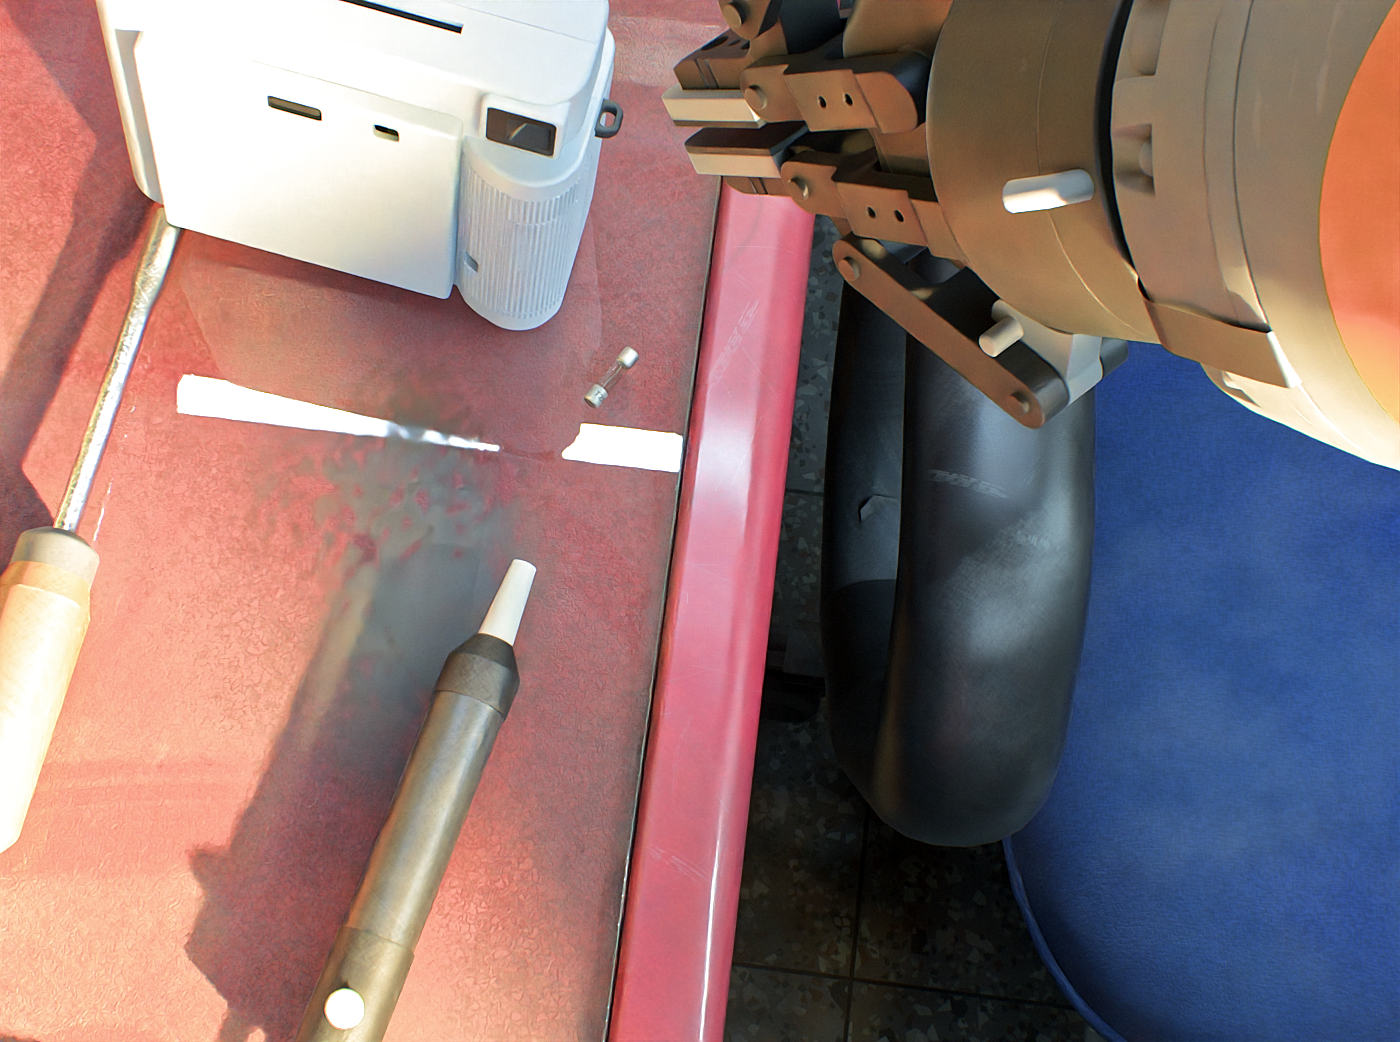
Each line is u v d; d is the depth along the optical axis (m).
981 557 0.756
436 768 0.632
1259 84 0.315
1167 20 0.336
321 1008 0.611
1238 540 1.050
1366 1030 1.003
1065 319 0.406
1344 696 1.030
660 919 0.642
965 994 1.441
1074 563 0.763
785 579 1.522
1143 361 1.078
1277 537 1.053
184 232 0.696
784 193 0.510
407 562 0.671
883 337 1.033
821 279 1.594
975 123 0.390
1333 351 0.318
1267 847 1.005
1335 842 1.007
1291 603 1.043
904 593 0.773
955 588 0.759
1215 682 1.027
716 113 0.505
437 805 0.629
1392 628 1.046
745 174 0.510
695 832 0.651
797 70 0.461
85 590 0.649
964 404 0.769
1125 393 1.073
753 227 0.713
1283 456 1.067
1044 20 0.378
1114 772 1.017
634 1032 0.632
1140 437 1.065
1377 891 1.003
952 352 0.483
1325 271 0.310
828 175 0.481
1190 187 0.331
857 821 1.472
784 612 1.515
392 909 0.619
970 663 0.764
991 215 0.394
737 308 0.703
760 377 0.697
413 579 0.670
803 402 1.563
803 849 1.465
